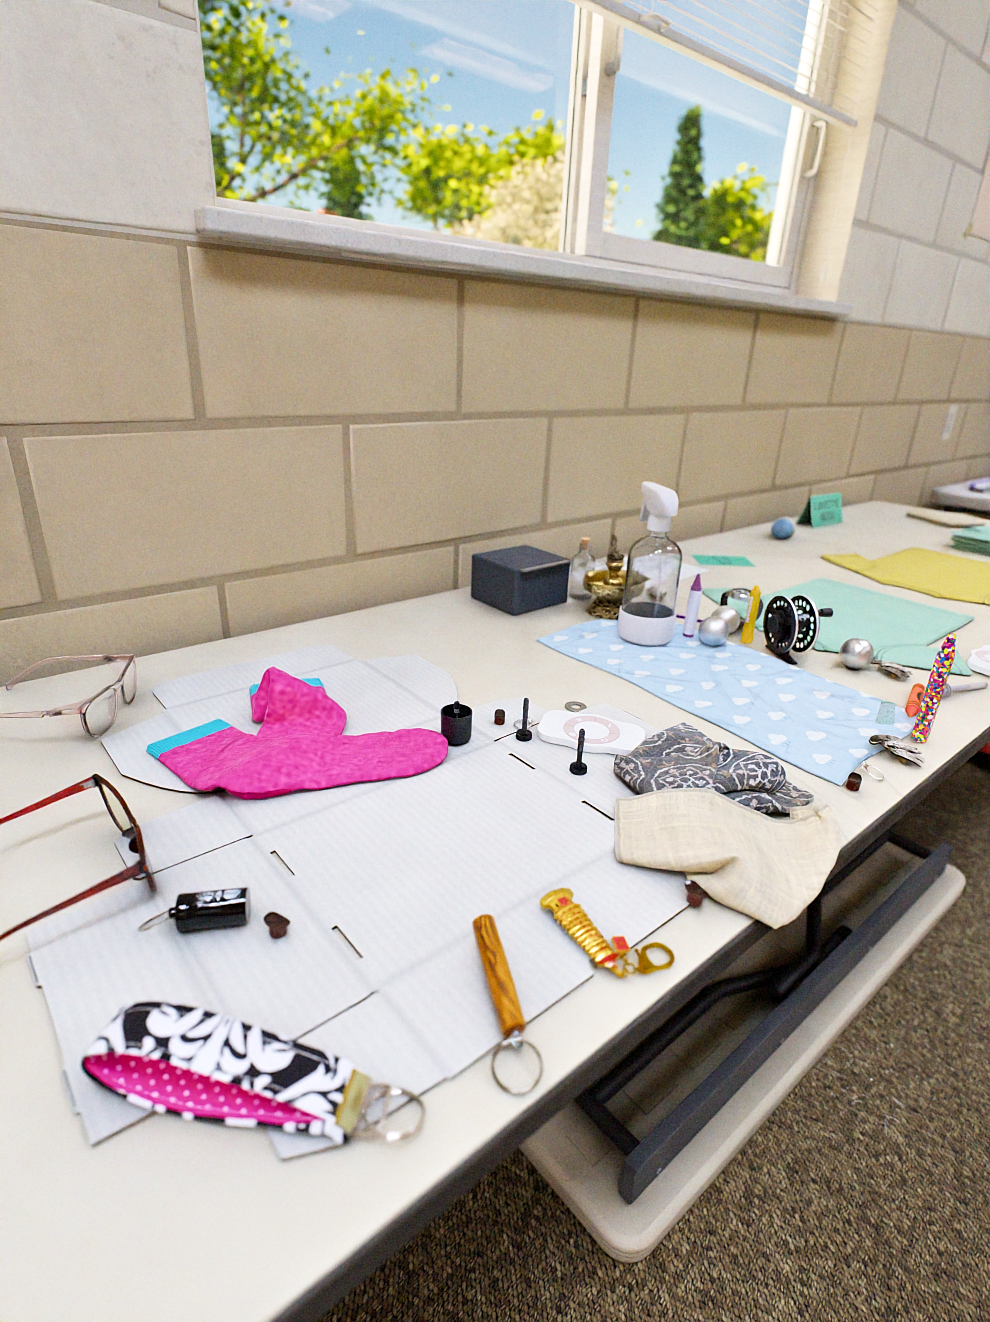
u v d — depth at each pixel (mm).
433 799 646
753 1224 1005
